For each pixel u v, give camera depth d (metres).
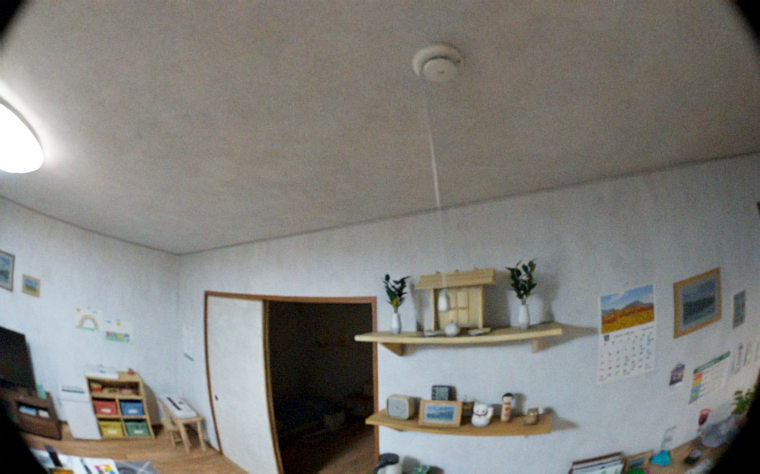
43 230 1.147
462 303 1.039
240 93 0.548
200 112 0.586
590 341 0.816
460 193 1.179
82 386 1.068
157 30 0.303
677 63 0.277
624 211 0.878
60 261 1.316
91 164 0.691
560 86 0.508
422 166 0.946
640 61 0.340
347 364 3.866
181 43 0.359
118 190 0.969
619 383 0.664
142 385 1.788
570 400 0.761
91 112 0.435
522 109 0.617
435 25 0.398
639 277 0.770
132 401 1.542
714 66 0.188
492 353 1.021
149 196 1.082
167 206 1.233
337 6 0.356
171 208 1.266
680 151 0.628
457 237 1.262
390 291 1.155
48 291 1.092
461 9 0.355
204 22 0.330
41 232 1.119
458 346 1.105
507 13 0.346
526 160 0.877
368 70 0.520
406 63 0.500
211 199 1.174
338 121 0.694
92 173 0.759
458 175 1.010
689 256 0.628
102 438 0.820
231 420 1.699
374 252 1.458
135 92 0.442
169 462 1.125
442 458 0.919
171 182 0.962
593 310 0.853
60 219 1.368
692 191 0.663
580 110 0.577
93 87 0.356
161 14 0.271
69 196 0.936
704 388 0.322
